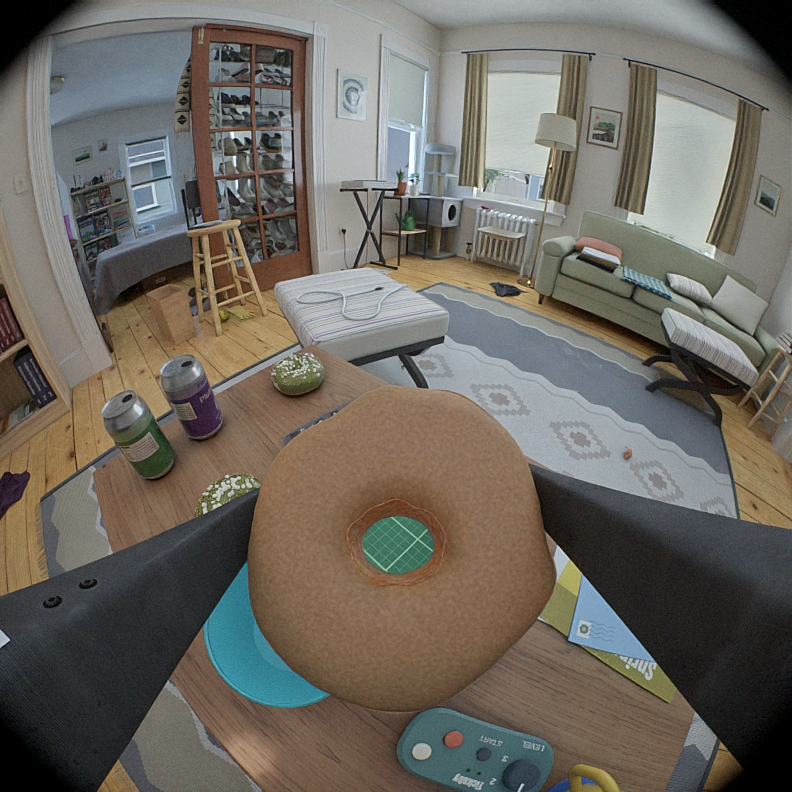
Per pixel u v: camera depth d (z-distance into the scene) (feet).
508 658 0.677
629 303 5.392
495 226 8.691
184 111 3.402
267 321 5.653
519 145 7.041
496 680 0.626
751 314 3.756
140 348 4.906
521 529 0.226
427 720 0.505
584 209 6.972
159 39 3.137
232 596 0.707
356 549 0.252
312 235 7.242
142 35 2.533
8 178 1.305
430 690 0.168
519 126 6.648
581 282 5.957
